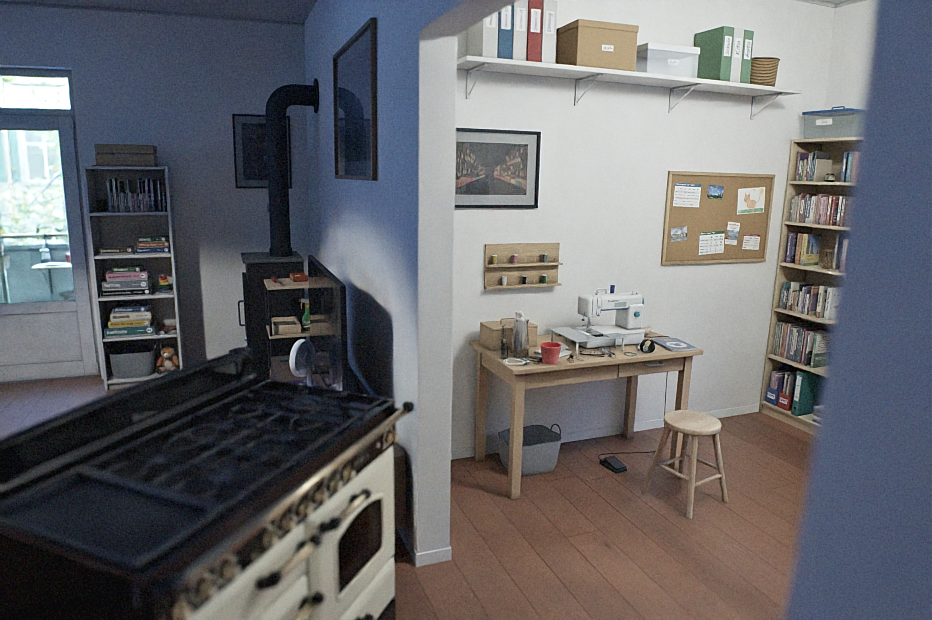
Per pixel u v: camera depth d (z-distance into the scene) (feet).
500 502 10.822
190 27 15.758
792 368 14.782
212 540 4.508
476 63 10.275
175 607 4.156
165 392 6.477
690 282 13.681
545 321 12.572
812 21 13.438
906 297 2.255
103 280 16.124
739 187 13.583
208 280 17.198
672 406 14.234
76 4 14.668
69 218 15.962
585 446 13.145
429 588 8.502
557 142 11.857
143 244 15.621
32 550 4.380
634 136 12.426
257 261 14.744
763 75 12.382
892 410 2.329
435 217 8.021
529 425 12.951
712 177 13.267
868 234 2.381
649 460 12.522
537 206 11.905
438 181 7.937
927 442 2.207
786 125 13.757
